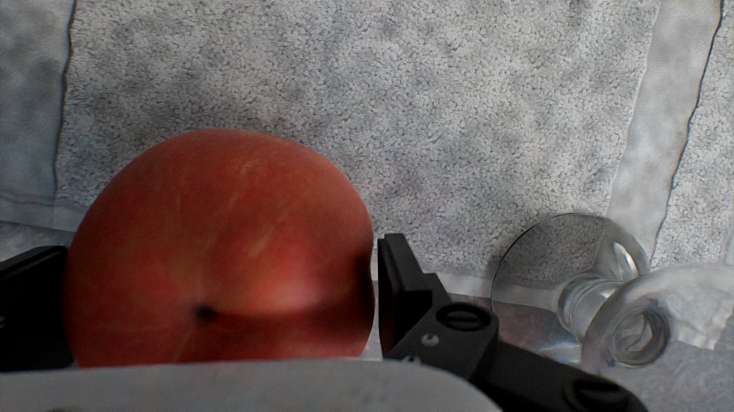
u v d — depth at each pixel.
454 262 0.164
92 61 0.142
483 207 0.162
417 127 0.156
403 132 0.155
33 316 0.092
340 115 0.152
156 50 0.144
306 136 0.152
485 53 0.153
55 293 0.099
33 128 0.143
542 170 0.162
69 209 0.148
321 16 0.147
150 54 0.144
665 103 0.162
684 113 0.164
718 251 0.173
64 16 0.140
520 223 0.164
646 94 0.161
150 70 0.144
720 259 0.174
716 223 0.171
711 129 0.166
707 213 0.170
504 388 0.058
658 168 0.166
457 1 0.150
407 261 0.088
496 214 0.163
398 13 0.149
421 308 0.074
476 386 0.056
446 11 0.150
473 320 0.069
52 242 0.153
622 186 0.165
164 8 0.142
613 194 0.166
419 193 0.159
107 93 0.144
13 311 0.086
